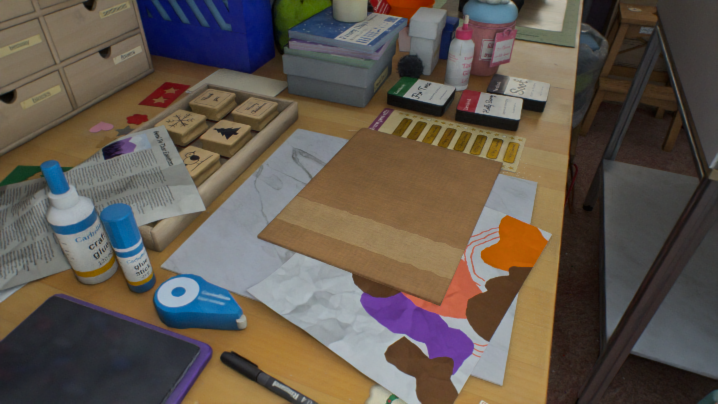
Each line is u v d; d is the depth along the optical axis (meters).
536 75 0.914
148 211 0.528
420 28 0.854
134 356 0.406
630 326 0.967
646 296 0.911
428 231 0.550
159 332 0.426
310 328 0.440
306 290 0.483
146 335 0.423
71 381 0.387
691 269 1.243
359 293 0.481
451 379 0.410
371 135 0.717
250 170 0.651
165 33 0.914
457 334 0.444
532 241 0.546
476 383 0.410
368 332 0.444
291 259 0.516
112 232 0.428
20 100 0.673
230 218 0.568
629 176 1.568
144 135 0.652
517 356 0.432
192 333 0.444
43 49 0.686
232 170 0.620
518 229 0.561
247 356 0.426
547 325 0.459
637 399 1.205
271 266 0.509
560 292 1.475
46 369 0.395
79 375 0.392
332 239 0.537
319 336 0.434
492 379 0.410
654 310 0.923
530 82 0.839
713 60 0.821
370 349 0.430
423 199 0.596
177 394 0.387
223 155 0.655
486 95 0.795
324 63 0.770
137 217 0.521
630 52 2.315
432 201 0.594
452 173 0.642
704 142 0.767
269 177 0.634
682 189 1.517
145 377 0.391
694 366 1.020
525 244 0.542
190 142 0.687
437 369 0.417
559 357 1.295
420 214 0.573
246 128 0.673
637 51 2.302
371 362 0.420
